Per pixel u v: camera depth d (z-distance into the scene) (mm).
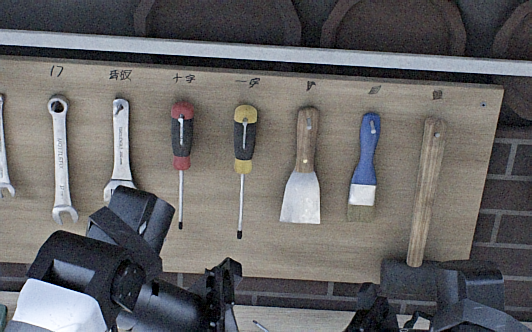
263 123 1418
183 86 1389
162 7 1352
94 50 1401
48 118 1423
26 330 786
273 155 1447
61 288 815
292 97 1394
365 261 1549
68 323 794
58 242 844
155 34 1374
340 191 1478
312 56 1363
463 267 899
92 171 1471
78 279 826
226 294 948
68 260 832
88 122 1425
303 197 1462
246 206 1498
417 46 1381
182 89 1391
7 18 1378
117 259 831
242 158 1410
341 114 1406
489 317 866
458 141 1426
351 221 1508
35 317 798
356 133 1423
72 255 835
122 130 1415
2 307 1534
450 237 1520
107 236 900
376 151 1439
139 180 1477
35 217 1520
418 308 1619
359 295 978
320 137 1428
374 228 1514
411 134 1421
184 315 932
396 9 1351
